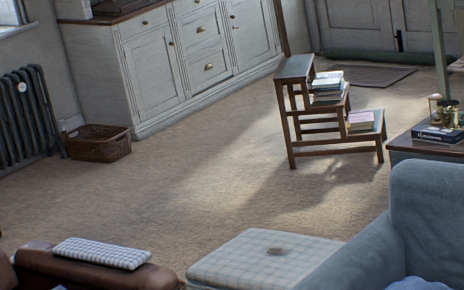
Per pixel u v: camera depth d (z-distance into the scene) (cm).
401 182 427.7
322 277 406.7
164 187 657.3
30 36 716.1
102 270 438.0
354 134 641.2
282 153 681.3
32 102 700.2
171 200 638.1
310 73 668.1
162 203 635.9
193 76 772.2
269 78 821.7
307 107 638.1
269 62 830.3
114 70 721.4
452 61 788.1
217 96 790.3
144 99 738.8
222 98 794.0
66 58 741.1
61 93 741.4
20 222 638.7
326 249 467.1
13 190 685.8
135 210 632.0
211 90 785.5
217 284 462.0
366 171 638.1
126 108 730.2
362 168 642.9
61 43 736.3
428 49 812.7
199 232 593.4
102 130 750.5
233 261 467.8
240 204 619.7
